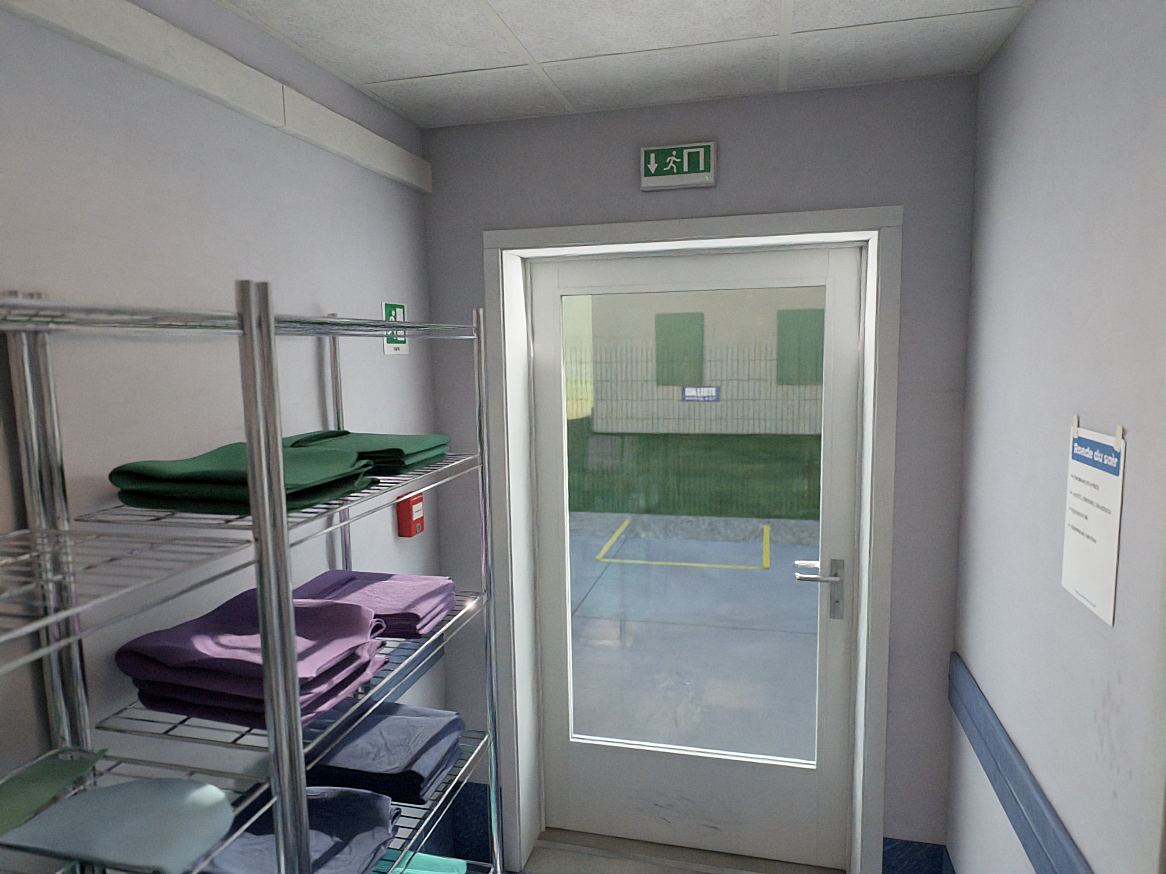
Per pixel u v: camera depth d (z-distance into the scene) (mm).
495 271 2339
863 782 2261
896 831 2256
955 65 1904
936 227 2030
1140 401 1094
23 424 1072
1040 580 1483
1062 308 1387
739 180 2139
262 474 990
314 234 1805
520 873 2579
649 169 2157
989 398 1837
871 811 2255
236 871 1282
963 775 2037
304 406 1773
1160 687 1007
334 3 1499
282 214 1685
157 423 1346
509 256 2394
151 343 1331
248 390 972
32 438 1080
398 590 1655
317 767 1593
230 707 1184
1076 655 1308
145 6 1310
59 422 1123
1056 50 1430
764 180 2123
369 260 2055
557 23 1610
